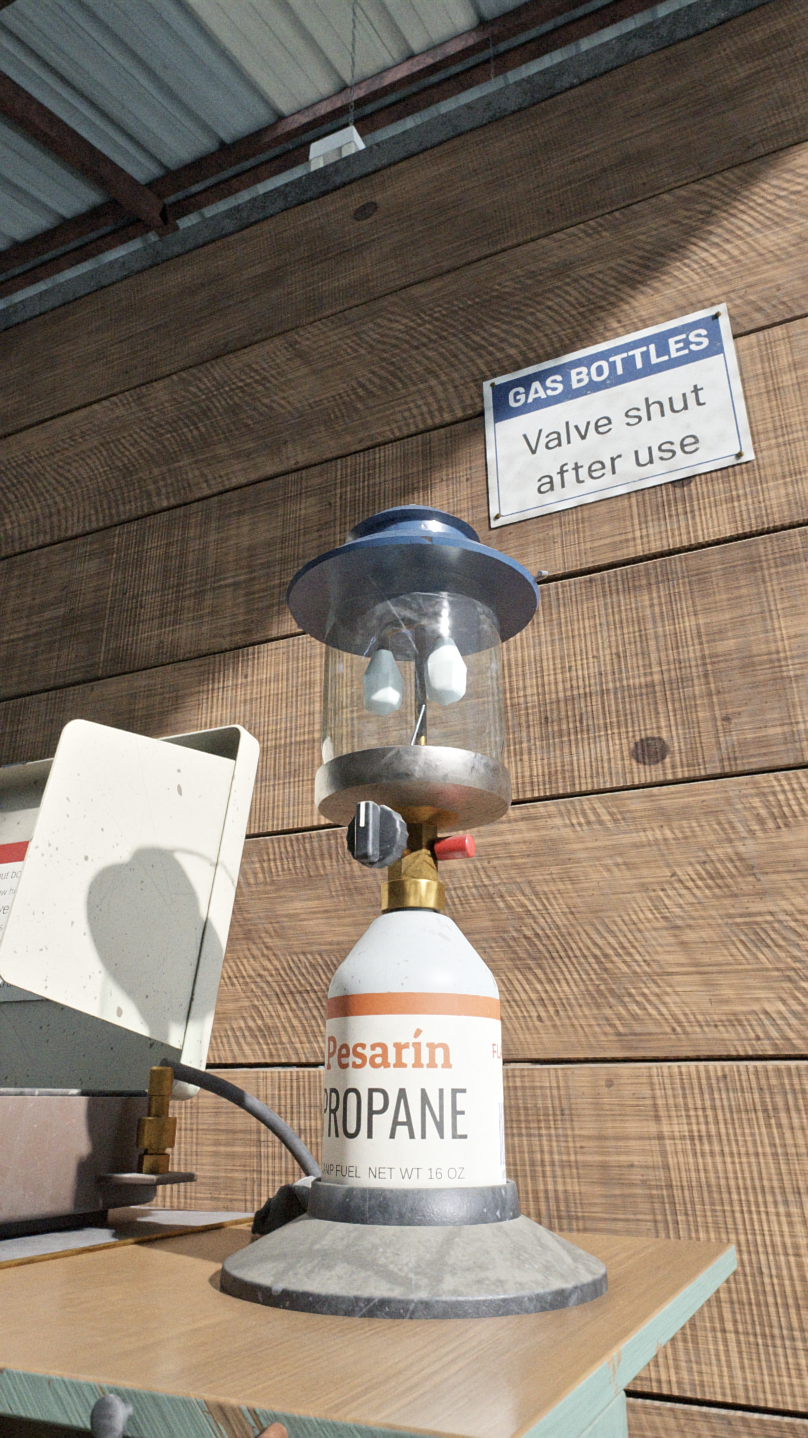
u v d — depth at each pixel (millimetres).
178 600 1160
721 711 826
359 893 918
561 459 986
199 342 1315
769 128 1018
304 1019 898
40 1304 427
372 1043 495
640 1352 385
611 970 792
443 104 4065
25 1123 621
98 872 719
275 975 927
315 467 1137
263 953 941
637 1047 763
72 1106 659
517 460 1010
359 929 905
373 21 3690
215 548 1164
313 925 928
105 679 1170
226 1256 559
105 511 1277
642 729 851
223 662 1094
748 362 932
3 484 1400
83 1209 655
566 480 975
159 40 3641
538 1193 757
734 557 869
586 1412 316
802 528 851
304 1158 746
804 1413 640
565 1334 378
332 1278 422
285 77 3909
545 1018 801
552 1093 778
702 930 772
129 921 741
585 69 1167
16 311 1544
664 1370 681
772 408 904
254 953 945
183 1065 712
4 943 630
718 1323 677
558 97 1174
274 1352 349
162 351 1344
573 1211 741
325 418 1158
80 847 706
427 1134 474
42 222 4607
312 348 1212
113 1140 688
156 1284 474
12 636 1273
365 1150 477
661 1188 721
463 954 526
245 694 1063
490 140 1201
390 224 1228
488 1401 294
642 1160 733
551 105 1175
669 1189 718
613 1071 764
